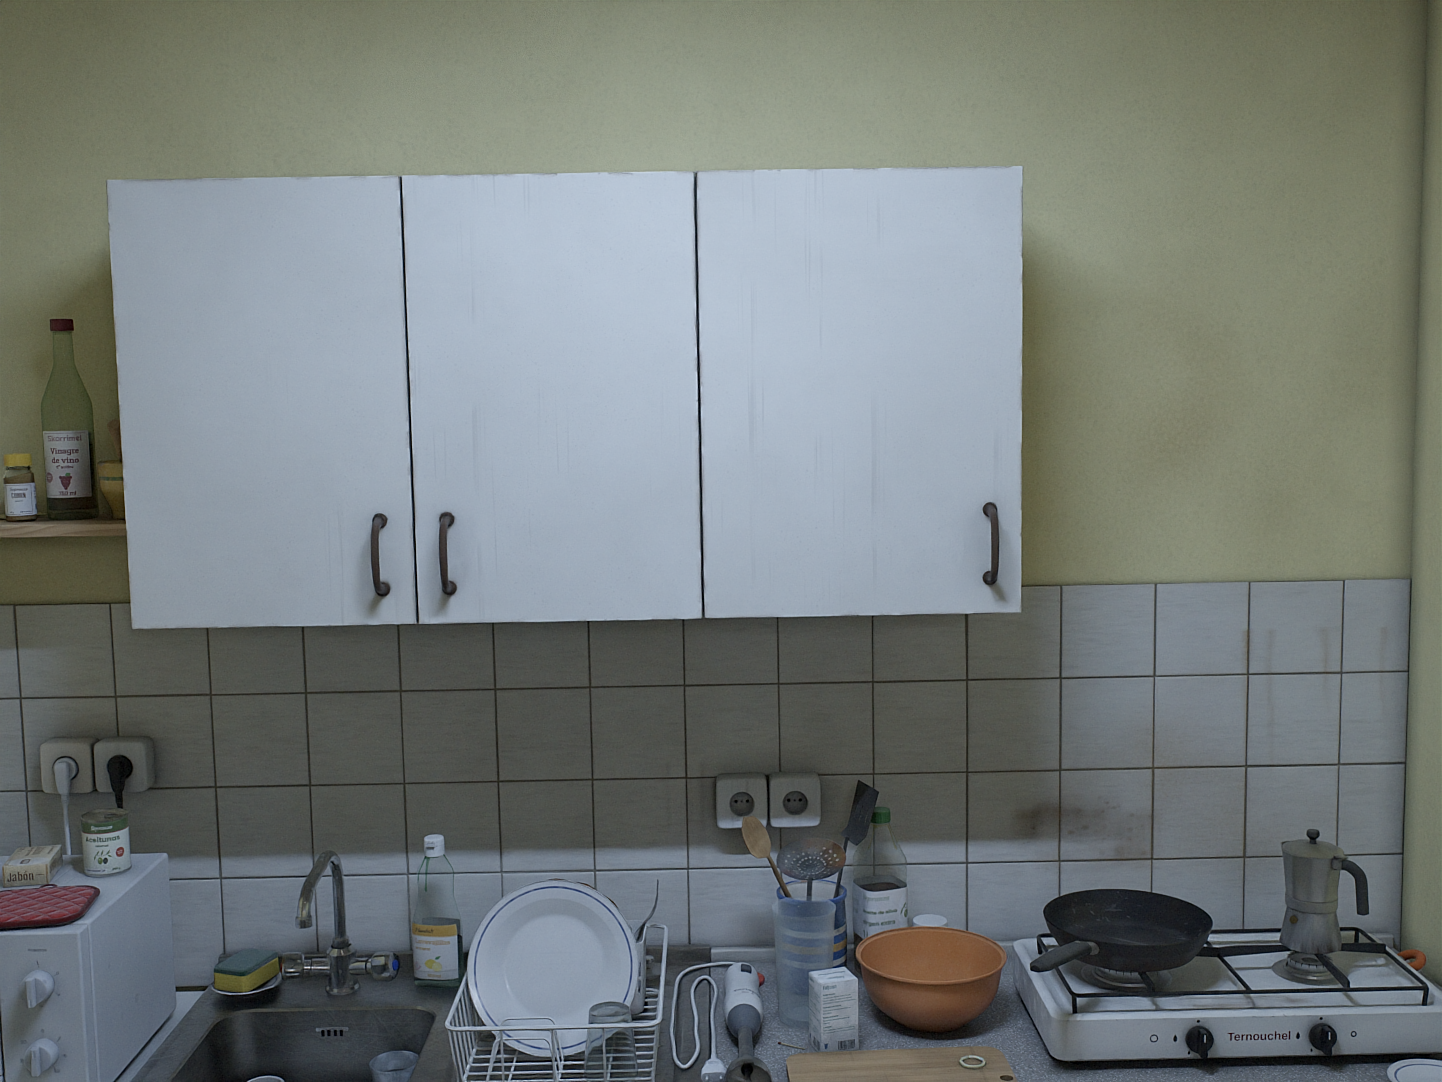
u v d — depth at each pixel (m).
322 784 2.484
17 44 2.363
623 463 2.131
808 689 2.478
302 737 2.475
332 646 2.460
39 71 2.368
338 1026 2.350
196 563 2.138
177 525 2.132
